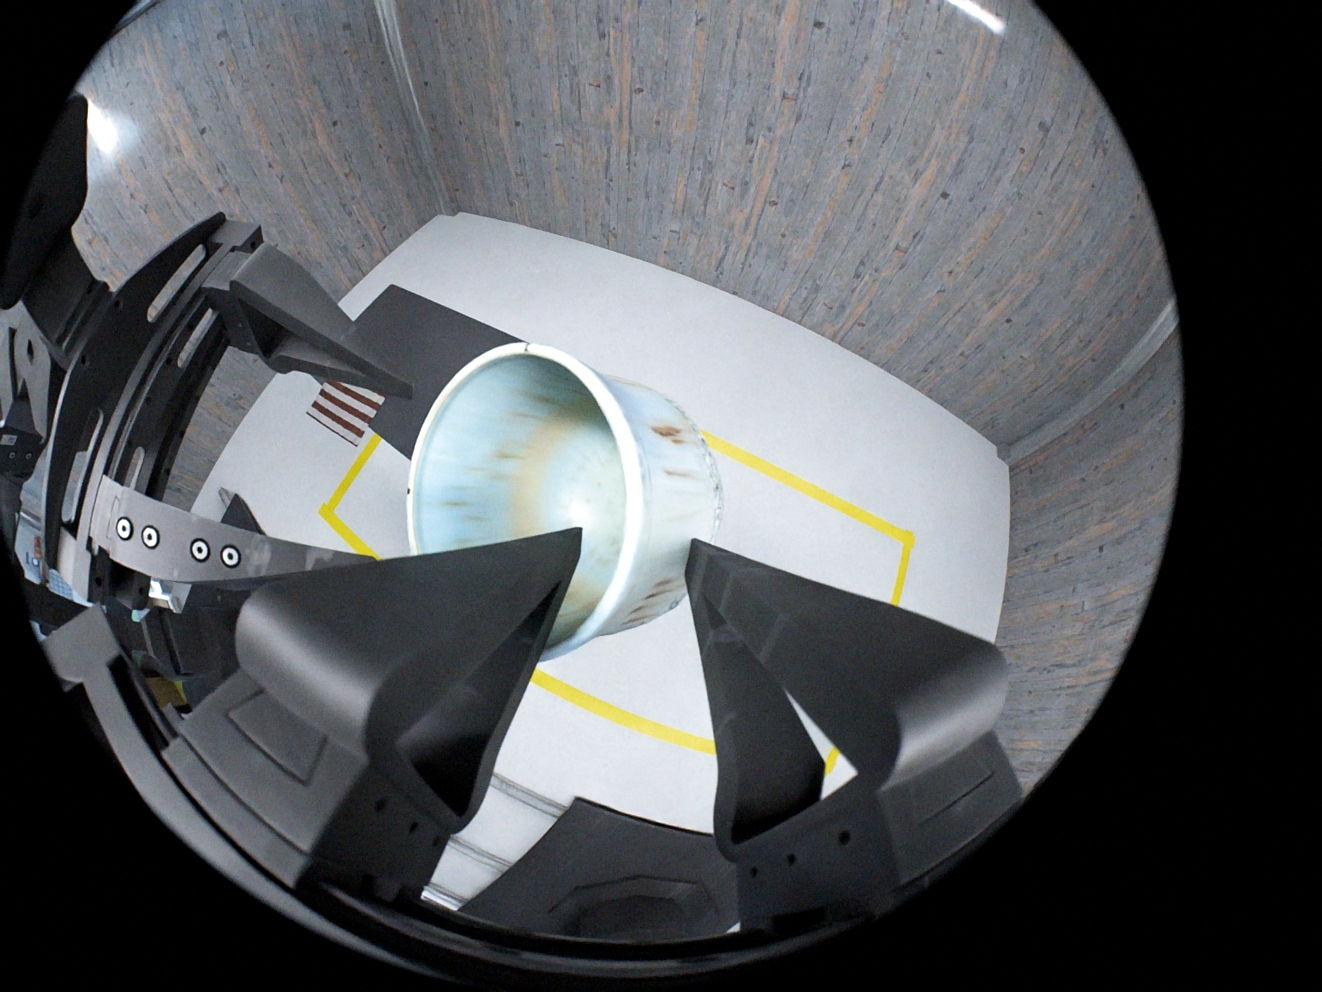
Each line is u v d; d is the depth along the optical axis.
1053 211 0.116
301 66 0.283
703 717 0.288
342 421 0.490
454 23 0.347
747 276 0.550
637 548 0.061
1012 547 0.296
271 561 0.058
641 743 0.277
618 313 0.580
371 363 0.101
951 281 0.315
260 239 0.096
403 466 0.457
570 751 0.274
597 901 0.113
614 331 0.561
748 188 0.423
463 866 0.155
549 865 0.160
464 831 0.197
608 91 0.393
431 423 0.108
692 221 0.521
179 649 0.157
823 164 0.330
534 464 0.154
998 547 0.315
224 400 0.449
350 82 0.385
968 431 0.437
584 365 0.079
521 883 0.136
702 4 0.229
